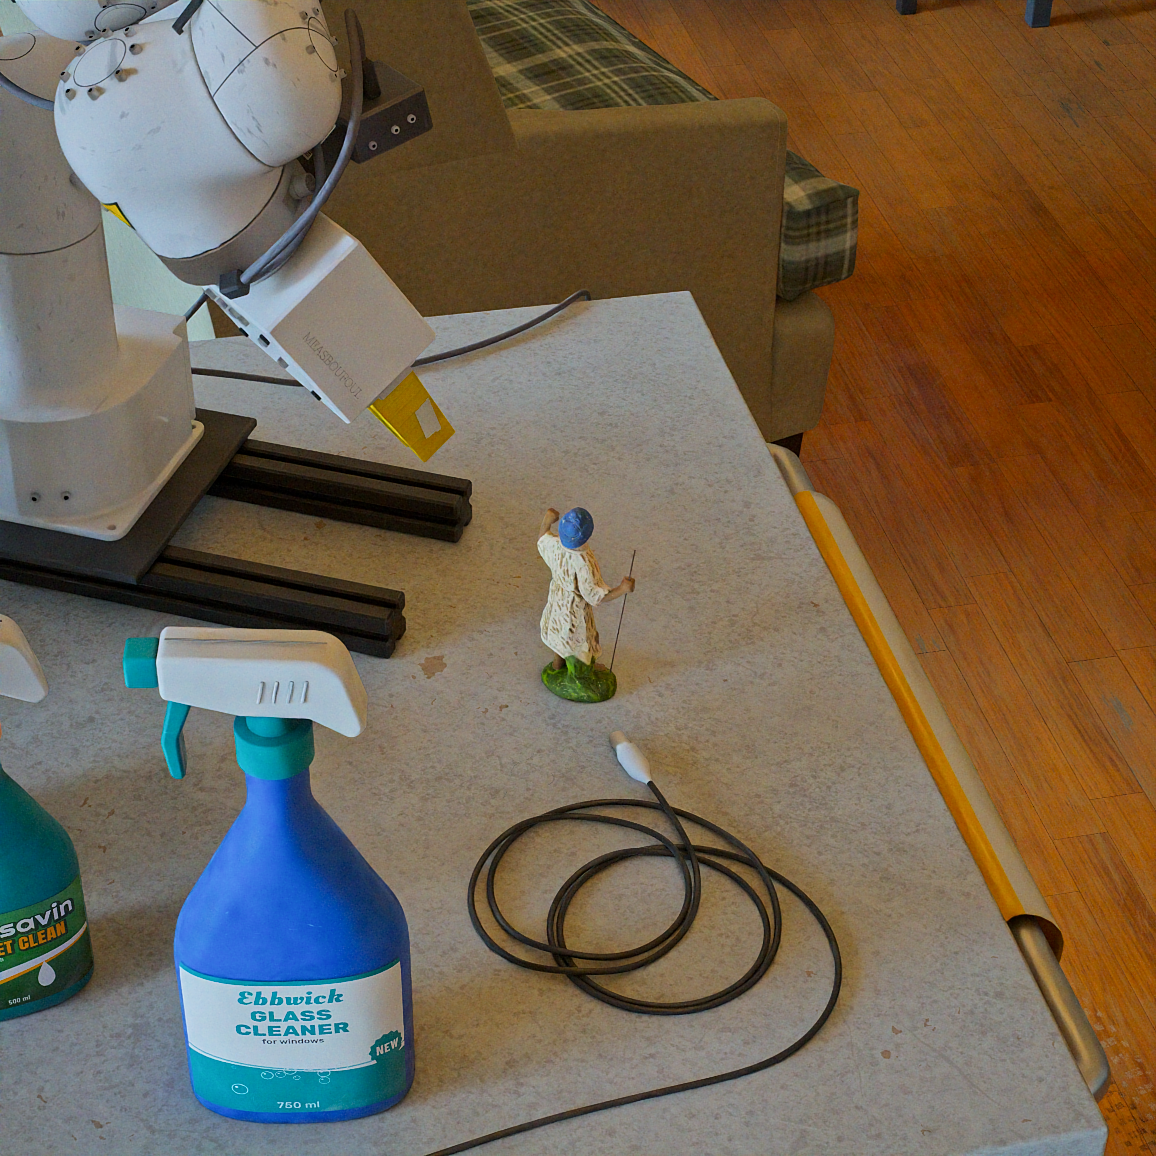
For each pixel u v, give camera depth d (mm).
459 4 2363
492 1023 1164
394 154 2440
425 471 1540
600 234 2597
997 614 2859
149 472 1445
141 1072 1137
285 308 1067
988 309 3427
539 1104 1124
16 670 1057
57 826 1133
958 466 3108
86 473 1409
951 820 1283
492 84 2436
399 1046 1095
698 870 1242
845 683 1374
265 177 1048
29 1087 1129
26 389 1393
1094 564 2941
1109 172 3768
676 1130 1113
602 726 1342
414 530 1480
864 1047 1154
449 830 1273
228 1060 1083
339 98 1027
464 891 1236
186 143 1008
